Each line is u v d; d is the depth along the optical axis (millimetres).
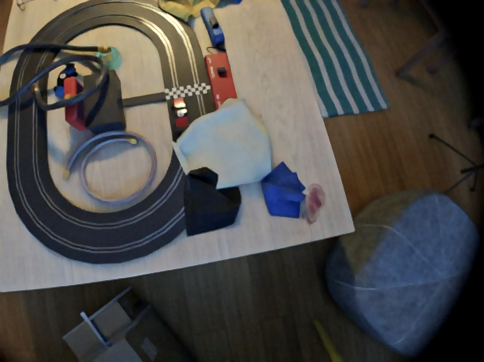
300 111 642
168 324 1021
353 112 1231
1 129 629
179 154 602
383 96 1254
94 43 687
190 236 572
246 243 569
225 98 616
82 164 596
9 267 550
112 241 560
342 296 875
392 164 1181
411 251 770
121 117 604
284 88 656
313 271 1071
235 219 577
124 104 637
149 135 625
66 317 1020
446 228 784
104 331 829
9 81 662
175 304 1040
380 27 1372
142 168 606
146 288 1053
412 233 784
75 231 564
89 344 817
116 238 562
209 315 1031
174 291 1052
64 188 594
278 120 636
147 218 572
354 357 984
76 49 655
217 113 583
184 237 571
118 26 700
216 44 679
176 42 677
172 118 627
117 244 559
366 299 756
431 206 805
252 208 586
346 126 1223
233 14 710
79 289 1048
